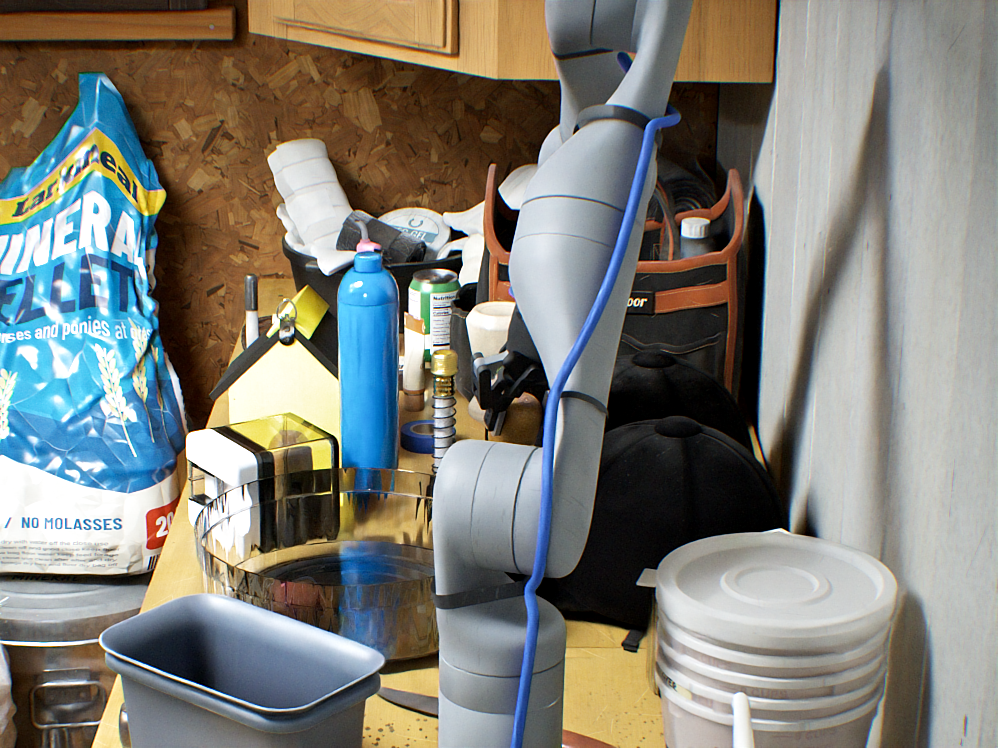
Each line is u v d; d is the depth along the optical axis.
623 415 2.232
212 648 1.808
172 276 3.187
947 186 1.507
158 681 1.689
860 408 1.860
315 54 3.054
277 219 3.147
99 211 2.993
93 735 2.957
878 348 1.774
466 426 2.593
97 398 2.919
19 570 2.913
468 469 1.561
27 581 2.936
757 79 2.431
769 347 2.477
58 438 2.908
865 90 1.844
